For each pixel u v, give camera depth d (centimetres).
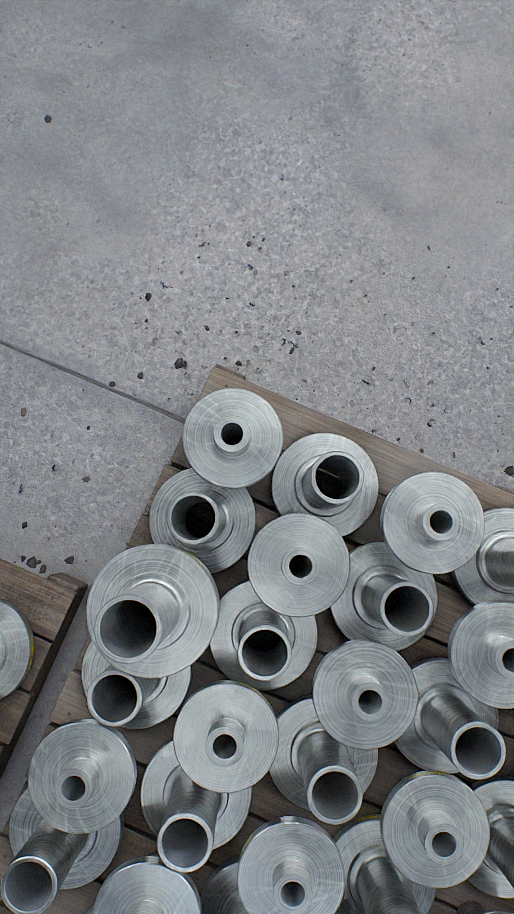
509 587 128.5
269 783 128.4
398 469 134.9
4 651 127.8
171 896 109.6
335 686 113.3
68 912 125.8
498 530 130.8
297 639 128.5
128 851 127.0
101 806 111.1
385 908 107.5
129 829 127.6
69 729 112.4
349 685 113.3
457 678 113.6
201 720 112.6
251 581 115.1
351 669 113.6
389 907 107.2
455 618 131.8
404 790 111.5
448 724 111.9
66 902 126.0
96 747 112.1
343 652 113.9
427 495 116.8
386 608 132.0
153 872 110.0
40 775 111.6
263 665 117.2
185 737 112.3
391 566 129.4
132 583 105.9
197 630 106.2
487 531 130.8
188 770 111.7
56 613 132.4
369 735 112.4
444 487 116.9
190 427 118.0
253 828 127.5
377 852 123.3
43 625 132.1
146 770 125.9
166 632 92.0
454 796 111.4
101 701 113.0
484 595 129.5
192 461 117.3
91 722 113.1
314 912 109.4
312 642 128.5
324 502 115.0
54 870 105.4
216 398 118.5
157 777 125.7
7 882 105.8
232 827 124.8
